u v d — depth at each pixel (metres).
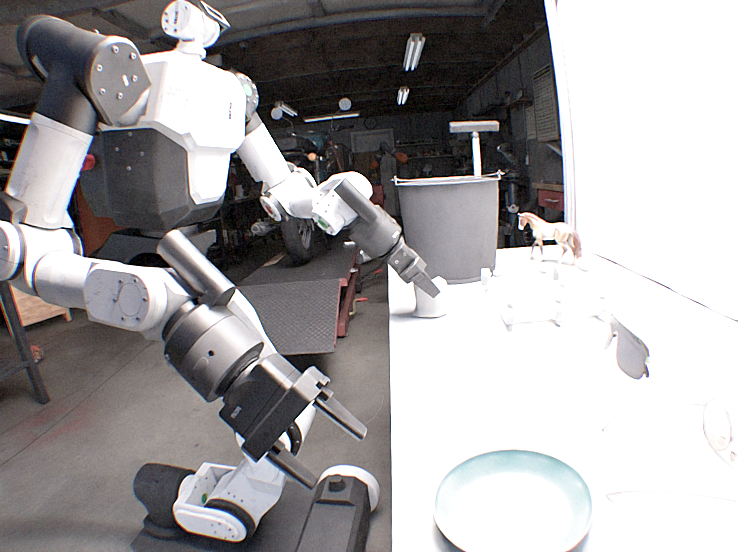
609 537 0.258
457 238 0.995
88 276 0.358
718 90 0.584
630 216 0.973
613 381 0.494
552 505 0.305
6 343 2.925
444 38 4.008
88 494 1.198
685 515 0.261
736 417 0.359
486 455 0.371
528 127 4.367
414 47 3.795
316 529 0.906
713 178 0.626
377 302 3.331
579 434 0.403
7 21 1.615
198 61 0.575
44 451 1.439
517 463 0.363
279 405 0.360
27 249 0.392
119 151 0.557
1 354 2.659
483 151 6.699
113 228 3.588
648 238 0.895
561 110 1.253
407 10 2.489
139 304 0.348
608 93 0.974
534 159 4.359
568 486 0.317
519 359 0.604
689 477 0.297
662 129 0.764
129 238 0.657
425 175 8.977
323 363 2.312
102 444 1.524
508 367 0.584
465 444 0.424
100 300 0.355
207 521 0.798
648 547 0.242
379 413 1.761
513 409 0.476
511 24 3.571
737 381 0.421
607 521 0.274
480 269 1.035
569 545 0.244
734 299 0.596
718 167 0.609
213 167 0.666
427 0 2.420
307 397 0.358
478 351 0.650
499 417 0.465
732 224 0.586
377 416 1.739
